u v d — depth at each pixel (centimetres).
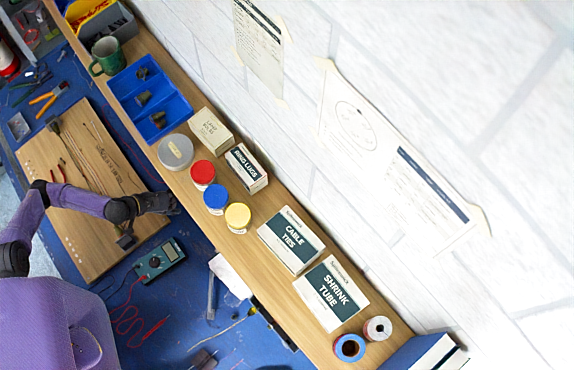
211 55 96.9
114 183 155.1
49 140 160.8
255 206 113.4
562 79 28.8
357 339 96.6
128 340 137.3
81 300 112.9
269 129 96.5
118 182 155.3
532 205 40.5
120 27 124.4
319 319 100.0
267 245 107.3
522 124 35.5
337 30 50.9
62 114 165.0
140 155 161.1
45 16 193.7
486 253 53.5
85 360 99.9
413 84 45.4
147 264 143.0
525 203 41.3
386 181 64.9
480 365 79.6
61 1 136.5
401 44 42.7
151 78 123.1
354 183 76.3
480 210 48.6
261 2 61.1
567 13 24.9
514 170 40.0
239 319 141.3
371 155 63.7
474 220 51.0
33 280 97.2
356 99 57.1
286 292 105.9
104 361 115.4
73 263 145.9
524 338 57.3
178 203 154.9
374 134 59.0
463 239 56.1
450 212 54.8
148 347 136.8
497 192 44.4
